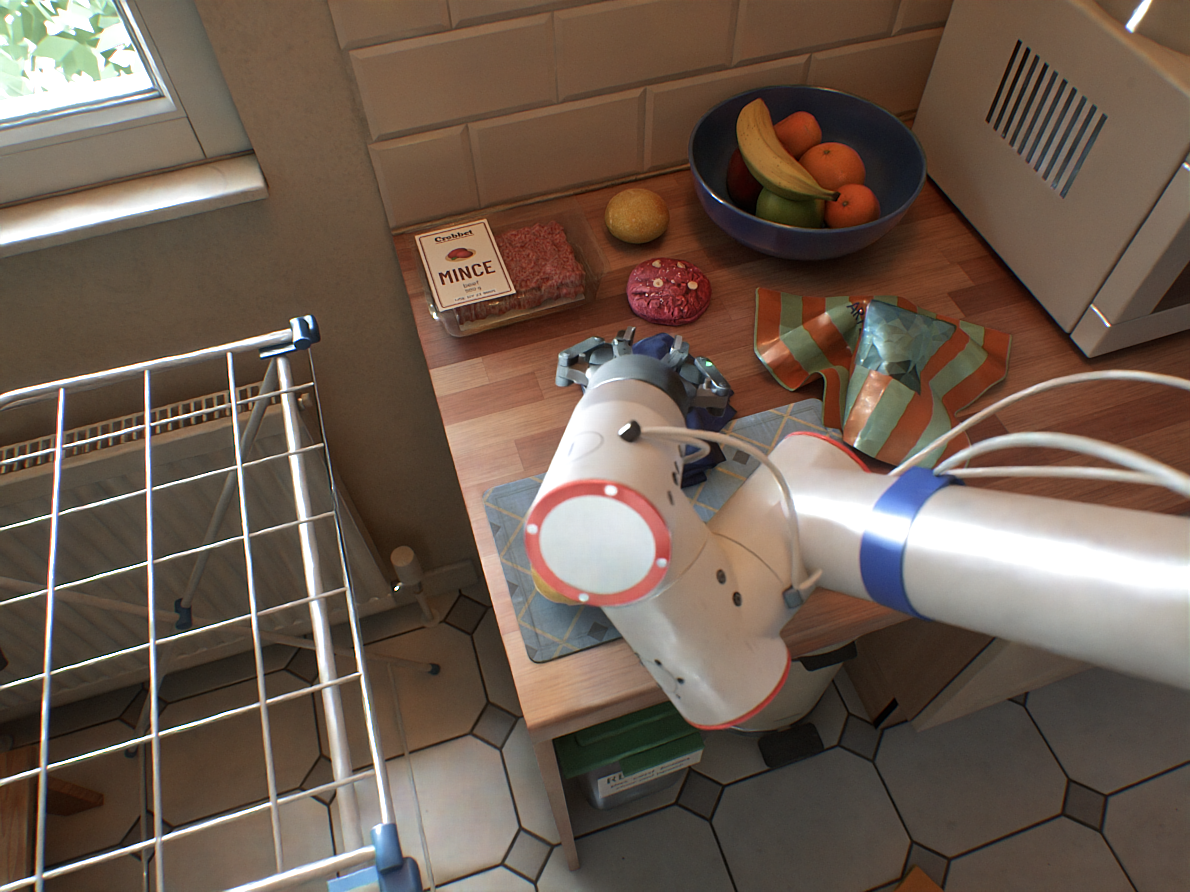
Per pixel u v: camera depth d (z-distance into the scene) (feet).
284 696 2.075
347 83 2.660
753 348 2.788
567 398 2.684
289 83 2.601
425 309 2.922
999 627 1.358
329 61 2.586
